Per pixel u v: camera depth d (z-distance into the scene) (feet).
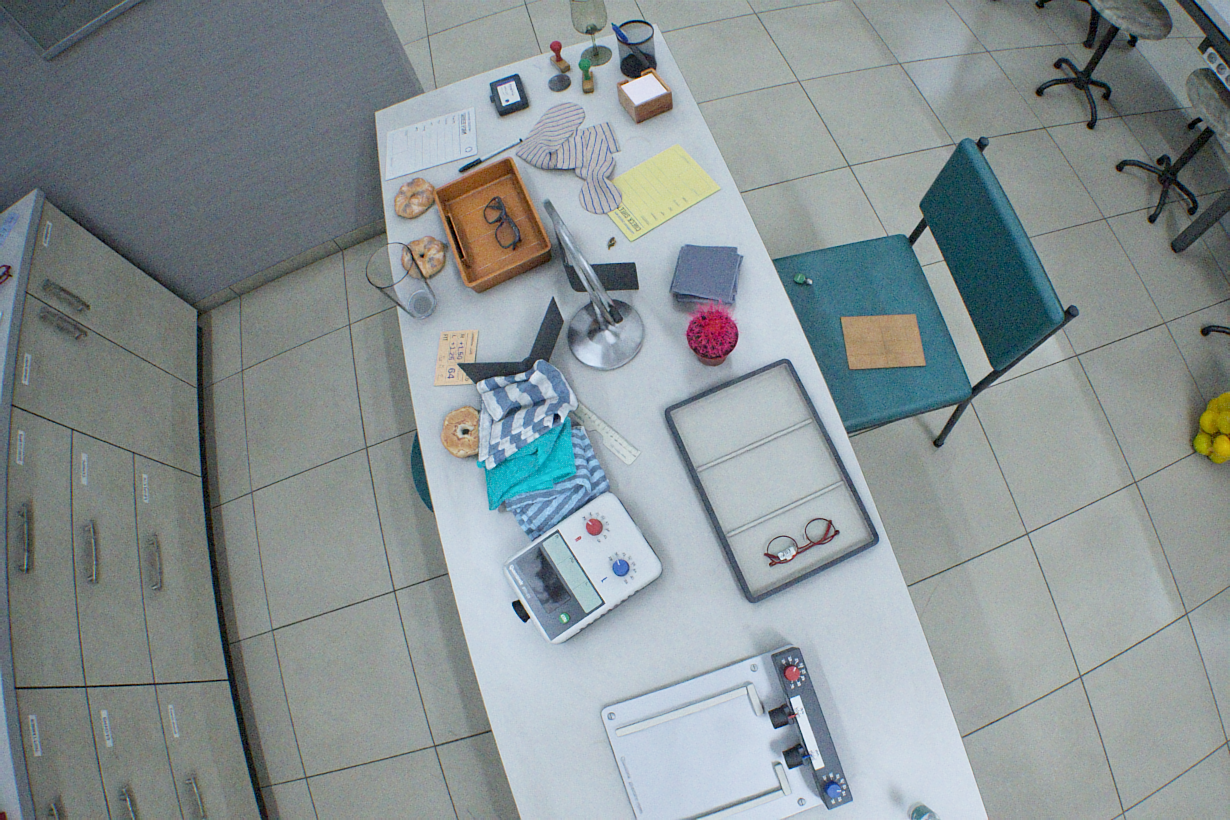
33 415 3.455
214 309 6.433
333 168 5.497
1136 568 5.536
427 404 3.434
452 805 5.017
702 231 3.721
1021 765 5.064
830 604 3.125
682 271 3.485
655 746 2.910
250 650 5.367
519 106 3.988
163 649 4.259
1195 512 5.679
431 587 5.562
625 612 3.123
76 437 3.888
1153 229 6.651
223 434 5.992
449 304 3.607
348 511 5.758
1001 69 7.358
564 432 3.177
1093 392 6.050
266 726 5.164
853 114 7.045
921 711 2.968
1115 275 6.451
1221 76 5.006
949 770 2.880
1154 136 7.106
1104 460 5.846
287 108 4.625
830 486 3.256
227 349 6.278
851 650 3.060
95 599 3.677
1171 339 6.230
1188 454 5.855
